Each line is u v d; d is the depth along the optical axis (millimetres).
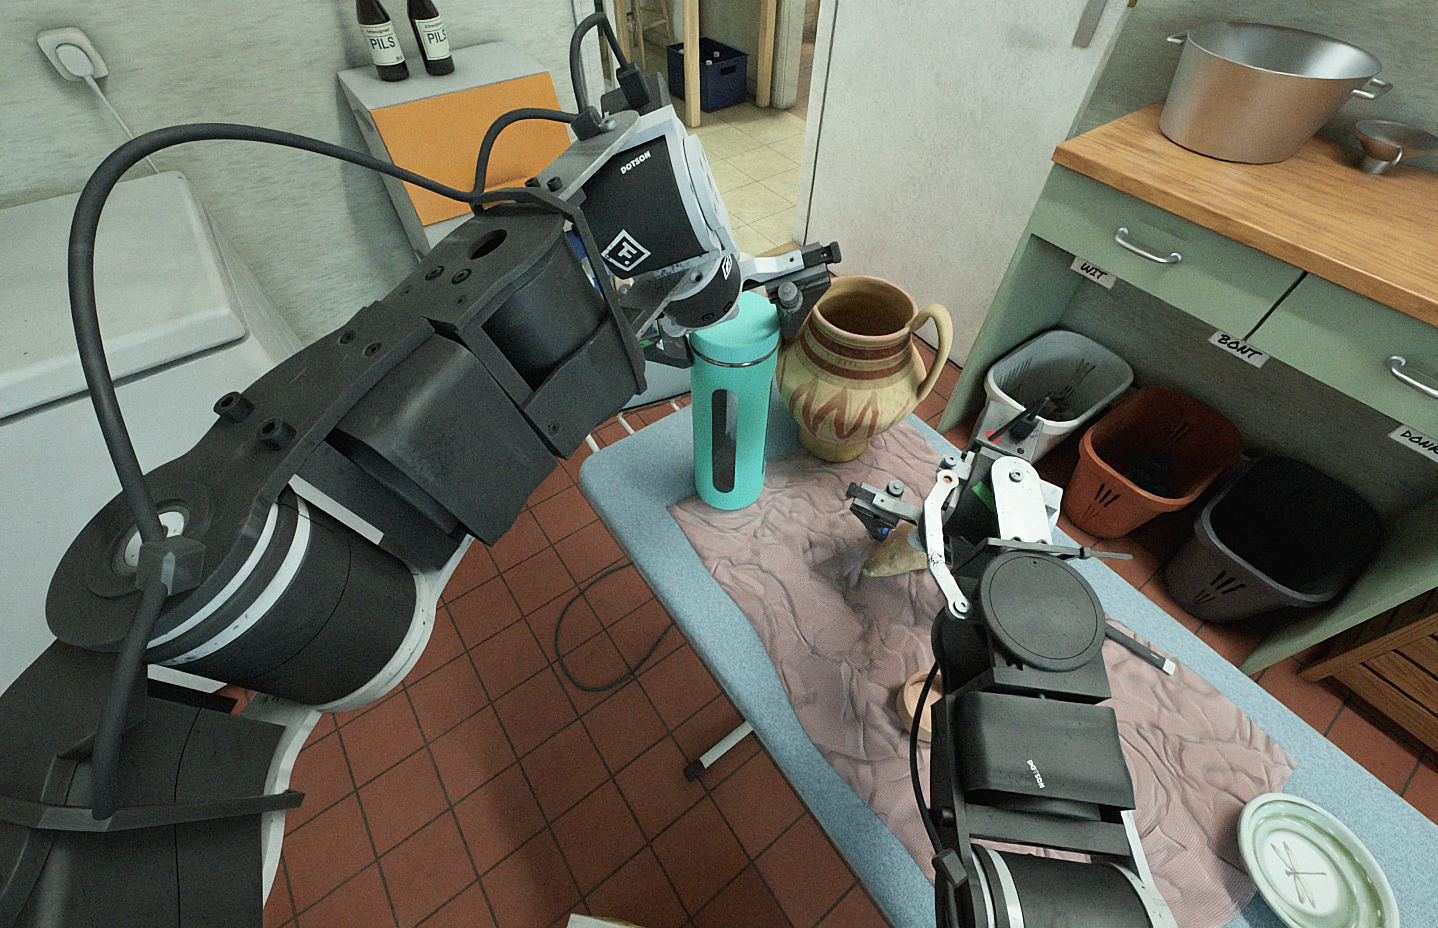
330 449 174
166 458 927
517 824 1179
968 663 326
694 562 562
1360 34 1117
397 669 205
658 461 639
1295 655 1429
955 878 239
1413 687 1217
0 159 1028
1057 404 1786
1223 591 1504
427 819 1182
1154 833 428
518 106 1226
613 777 1235
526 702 1328
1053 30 1374
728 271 325
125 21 1015
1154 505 1394
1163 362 1670
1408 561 1141
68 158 1076
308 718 198
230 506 157
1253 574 1268
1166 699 488
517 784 1224
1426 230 980
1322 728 1323
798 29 3206
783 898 1111
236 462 166
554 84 1495
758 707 479
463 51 1298
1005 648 283
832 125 2062
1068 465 1795
